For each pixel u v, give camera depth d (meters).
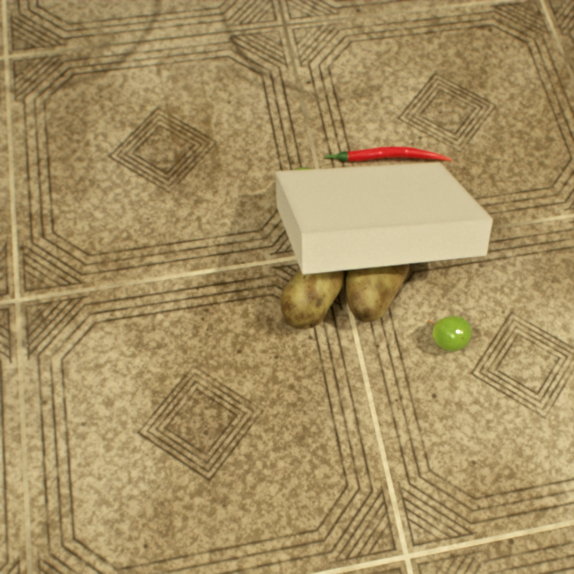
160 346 0.629
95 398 0.609
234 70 0.746
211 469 0.591
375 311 0.609
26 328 0.629
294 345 0.635
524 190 0.708
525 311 0.659
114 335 0.631
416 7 0.791
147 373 0.619
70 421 0.600
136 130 0.712
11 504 0.573
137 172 0.694
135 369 0.620
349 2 0.789
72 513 0.573
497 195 0.704
